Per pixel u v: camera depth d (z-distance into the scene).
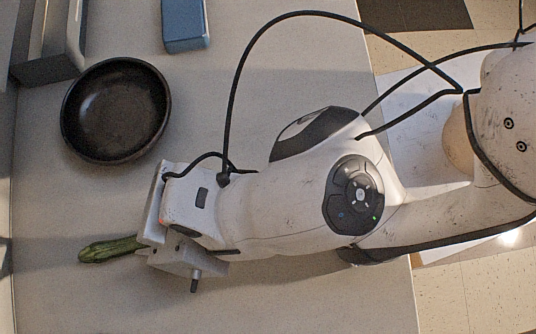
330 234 0.375
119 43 0.766
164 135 0.715
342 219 0.372
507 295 1.485
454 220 0.400
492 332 1.451
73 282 0.652
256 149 0.706
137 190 0.691
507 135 0.295
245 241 0.438
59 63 0.693
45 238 0.672
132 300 0.645
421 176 0.867
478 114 0.323
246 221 0.426
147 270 0.657
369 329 0.628
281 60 0.748
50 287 0.650
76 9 0.728
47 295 0.647
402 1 1.828
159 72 0.689
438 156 0.878
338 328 0.629
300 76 0.739
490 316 1.467
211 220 0.450
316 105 0.724
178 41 0.720
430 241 0.433
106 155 0.686
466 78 0.925
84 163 0.705
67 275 0.655
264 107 0.725
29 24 0.688
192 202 0.447
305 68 0.743
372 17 1.805
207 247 0.469
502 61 0.312
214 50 0.756
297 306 0.640
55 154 0.711
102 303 0.644
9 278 0.648
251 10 0.777
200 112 0.725
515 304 1.475
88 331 0.631
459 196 0.418
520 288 1.490
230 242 0.447
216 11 0.779
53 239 0.671
